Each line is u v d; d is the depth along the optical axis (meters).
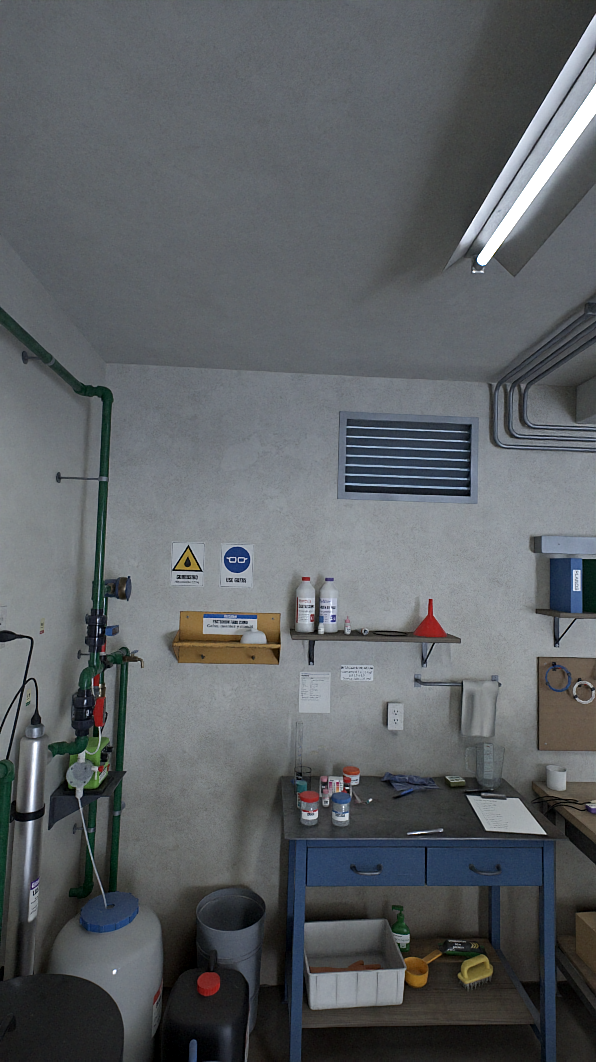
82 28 0.944
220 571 2.488
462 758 2.518
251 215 1.417
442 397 2.602
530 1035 2.210
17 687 1.722
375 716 2.502
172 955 2.392
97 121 1.136
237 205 1.380
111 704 2.429
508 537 2.587
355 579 2.529
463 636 2.548
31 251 1.620
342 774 2.479
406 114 1.094
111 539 2.466
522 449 2.583
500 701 2.544
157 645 2.455
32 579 1.801
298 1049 1.890
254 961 2.167
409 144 1.169
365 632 2.331
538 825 2.041
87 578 2.343
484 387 2.618
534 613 2.576
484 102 1.063
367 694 2.505
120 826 2.405
